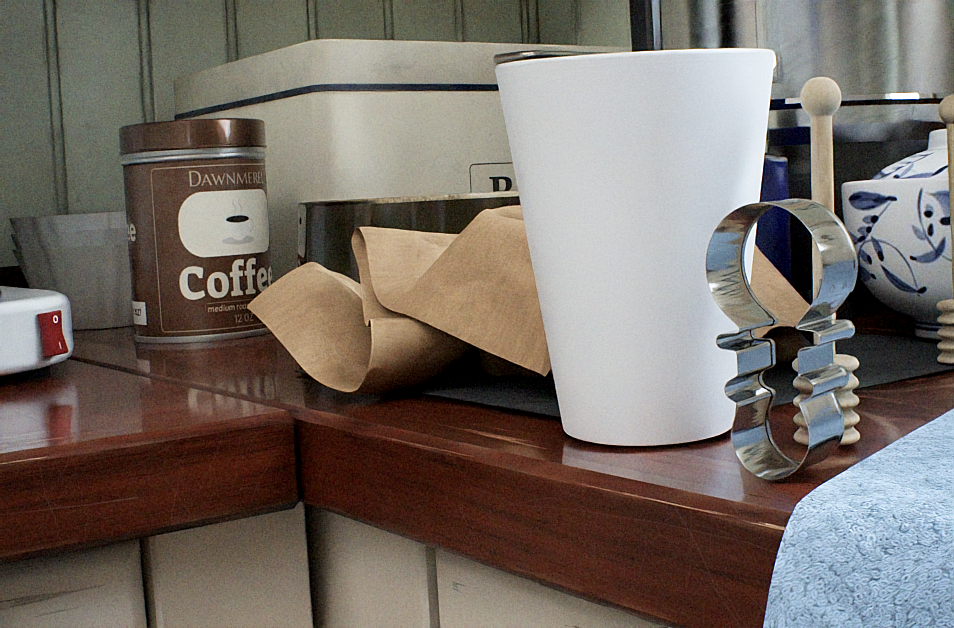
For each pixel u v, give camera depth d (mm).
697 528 347
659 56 379
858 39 723
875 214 592
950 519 291
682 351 405
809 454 350
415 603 508
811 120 394
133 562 510
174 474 497
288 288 587
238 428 513
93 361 743
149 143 805
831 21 724
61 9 1069
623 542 372
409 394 555
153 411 543
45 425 520
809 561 300
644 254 396
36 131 1062
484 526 428
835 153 733
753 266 553
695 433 415
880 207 589
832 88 388
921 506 303
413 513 464
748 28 742
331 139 888
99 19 1088
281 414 526
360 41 897
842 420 363
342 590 557
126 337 870
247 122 823
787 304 534
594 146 390
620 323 403
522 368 560
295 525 551
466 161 952
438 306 527
